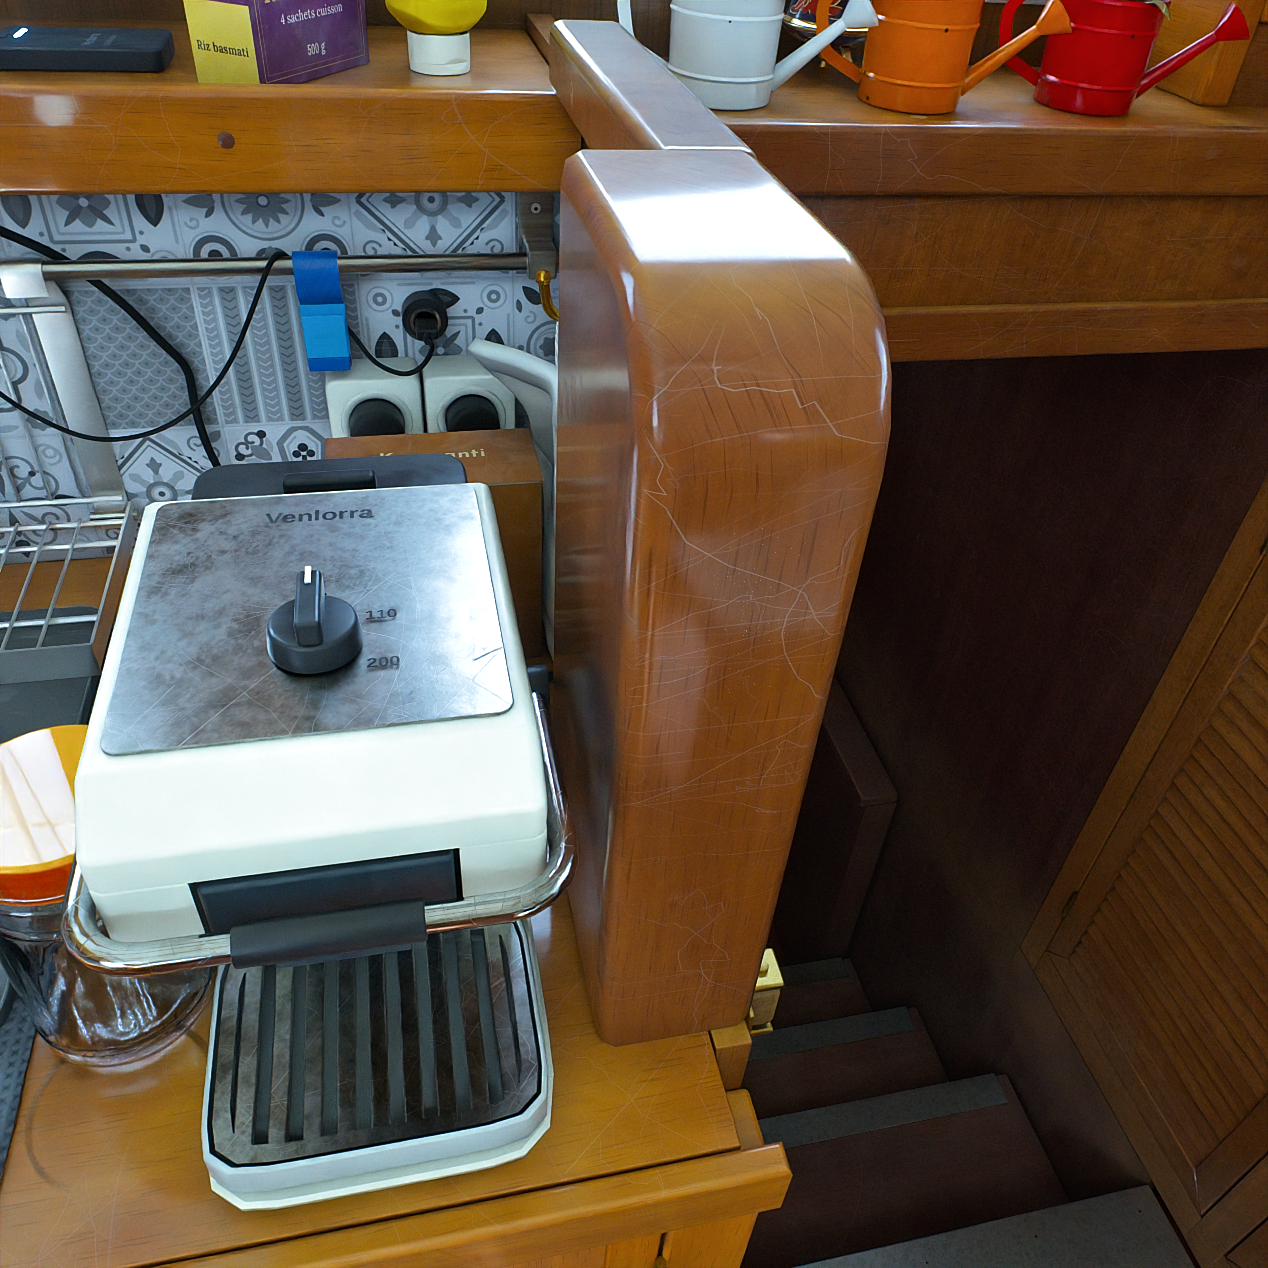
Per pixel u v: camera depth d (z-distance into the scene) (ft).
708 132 1.397
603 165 1.247
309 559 1.336
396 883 1.135
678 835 1.376
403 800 1.094
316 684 1.158
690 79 2.403
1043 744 4.594
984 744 5.087
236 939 1.050
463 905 1.105
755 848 1.433
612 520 1.149
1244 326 2.848
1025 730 4.724
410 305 2.346
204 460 2.533
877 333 1.031
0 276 2.055
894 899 6.274
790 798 1.377
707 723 1.247
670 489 1.017
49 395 2.334
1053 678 4.476
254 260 2.159
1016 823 4.868
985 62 2.524
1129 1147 4.243
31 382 2.322
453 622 1.256
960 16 2.388
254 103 1.956
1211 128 2.462
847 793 6.272
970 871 5.335
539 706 1.348
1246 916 3.524
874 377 1.022
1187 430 3.575
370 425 2.364
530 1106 1.506
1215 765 3.615
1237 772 3.506
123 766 1.054
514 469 2.160
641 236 1.062
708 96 2.407
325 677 1.167
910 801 5.942
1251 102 2.864
